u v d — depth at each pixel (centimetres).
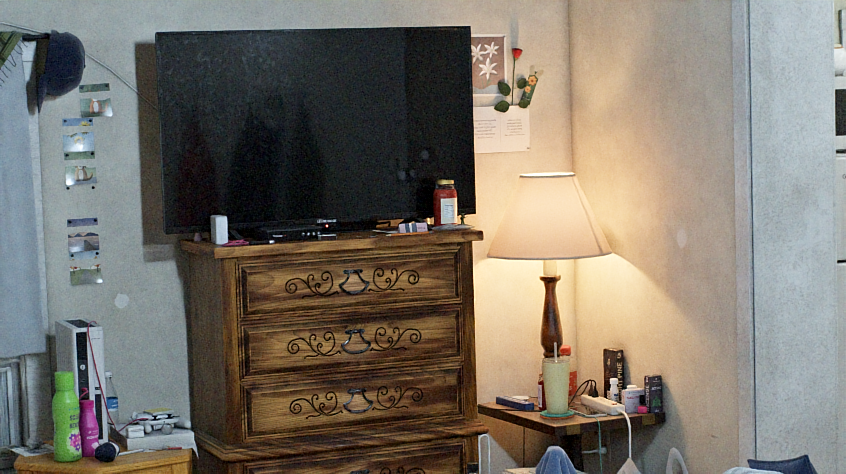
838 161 654.0
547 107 688.7
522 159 686.2
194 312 629.7
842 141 667.7
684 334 636.7
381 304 619.0
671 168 637.0
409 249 622.9
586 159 684.9
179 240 639.0
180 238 639.1
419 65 641.2
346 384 615.4
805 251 606.7
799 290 606.8
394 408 622.5
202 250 605.9
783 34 597.9
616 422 640.4
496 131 680.7
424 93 642.7
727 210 610.3
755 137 596.5
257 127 617.9
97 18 623.1
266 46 617.4
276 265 604.0
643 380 661.0
